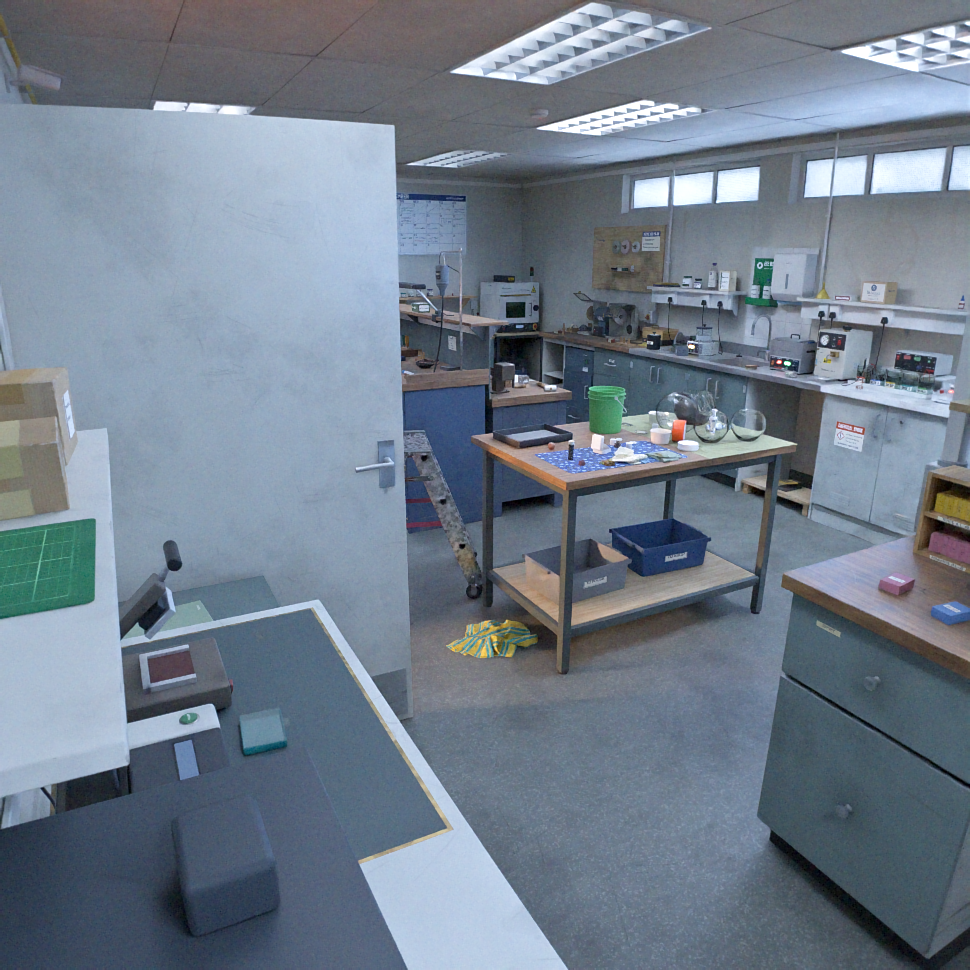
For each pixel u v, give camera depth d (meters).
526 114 4.377
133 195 1.834
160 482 2.064
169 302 1.946
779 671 3.021
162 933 0.531
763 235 5.456
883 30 2.551
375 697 1.383
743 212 5.593
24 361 1.821
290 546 2.303
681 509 4.953
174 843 0.558
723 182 5.859
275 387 2.144
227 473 2.147
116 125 1.772
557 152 6.048
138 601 1.276
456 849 1.024
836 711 1.765
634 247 6.730
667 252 6.418
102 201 1.805
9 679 0.527
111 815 0.648
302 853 0.612
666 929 1.842
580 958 1.764
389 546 2.469
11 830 0.624
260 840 0.558
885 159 4.604
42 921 0.536
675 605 3.223
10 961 0.501
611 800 2.303
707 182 6.012
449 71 3.301
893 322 4.453
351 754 1.222
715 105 4.028
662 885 1.979
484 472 3.379
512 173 7.687
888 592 1.722
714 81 3.446
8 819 0.997
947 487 1.933
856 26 2.521
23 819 1.056
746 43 2.796
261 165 1.957
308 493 2.283
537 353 8.620
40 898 0.556
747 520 4.750
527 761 2.487
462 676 2.993
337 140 2.031
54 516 0.863
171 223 1.894
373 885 0.961
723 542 4.387
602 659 3.121
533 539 4.429
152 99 3.804
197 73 3.284
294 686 1.415
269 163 1.965
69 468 1.058
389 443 2.359
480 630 3.316
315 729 1.286
